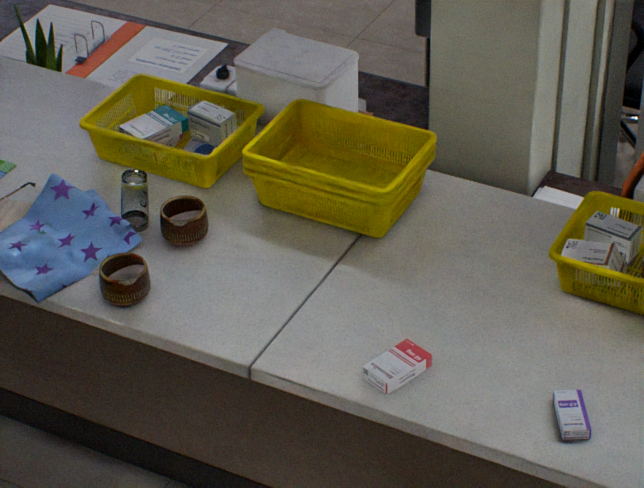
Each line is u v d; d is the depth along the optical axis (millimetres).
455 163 3393
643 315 2611
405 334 2581
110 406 3660
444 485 3245
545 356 2528
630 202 2734
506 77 3200
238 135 2951
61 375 3685
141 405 3599
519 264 2735
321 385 2480
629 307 2614
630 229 2666
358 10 5668
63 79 3306
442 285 2689
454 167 3400
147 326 2612
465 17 3166
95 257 2744
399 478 3302
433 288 2683
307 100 2971
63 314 2680
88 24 4030
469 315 2620
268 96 3096
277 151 2936
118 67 3840
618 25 3663
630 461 2325
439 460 3208
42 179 2988
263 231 2832
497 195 2914
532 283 2689
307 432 3363
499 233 2813
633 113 5038
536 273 2712
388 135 2914
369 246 2788
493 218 2852
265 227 2843
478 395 2453
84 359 3605
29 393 3792
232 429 3484
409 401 2445
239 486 3585
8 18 4073
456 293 2670
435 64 3269
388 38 5488
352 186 2734
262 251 2782
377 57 5376
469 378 2487
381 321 2611
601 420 2400
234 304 2657
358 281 2703
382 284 2695
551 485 3090
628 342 2553
